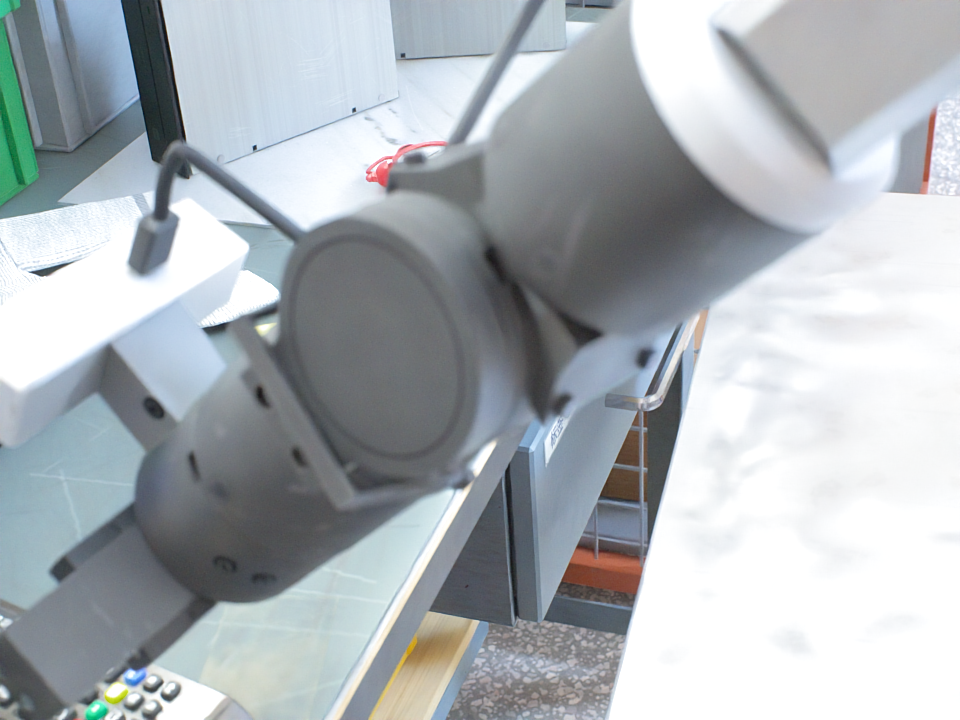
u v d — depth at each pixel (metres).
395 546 0.616
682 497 0.680
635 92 0.261
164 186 0.394
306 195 0.896
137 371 0.397
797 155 0.255
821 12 0.240
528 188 0.283
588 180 0.272
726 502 0.675
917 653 0.588
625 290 0.284
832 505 0.669
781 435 0.716
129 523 0.418
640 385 1.023
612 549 1.618
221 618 0.585
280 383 0.326
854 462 0.695
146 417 0.404
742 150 0.253
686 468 0.699
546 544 0.839
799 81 0.248
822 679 0.579
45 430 0.703
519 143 0.286
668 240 0.271
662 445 1.328
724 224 0.266
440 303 0.295
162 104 0.907
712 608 0.617
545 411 0.311
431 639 1.398
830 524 0.658
